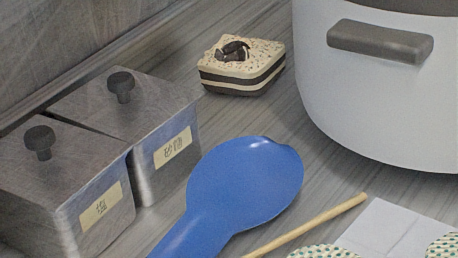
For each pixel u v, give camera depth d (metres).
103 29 0.746
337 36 0.567
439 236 0.589
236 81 0.777
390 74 0.586
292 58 0.859
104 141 0.610
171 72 0.826
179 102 0.651
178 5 0.820
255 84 0.776
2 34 0.641
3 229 0.613
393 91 0.593
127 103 0.657
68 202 0.552
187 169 0.679
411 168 0.634
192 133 0.670
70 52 0.716
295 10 0.666
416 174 0.659
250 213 0.628
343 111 0.640
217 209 0.630
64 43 0.706
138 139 0.608
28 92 0.683
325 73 0.639
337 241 0.596
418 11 0.543
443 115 0.587
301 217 0.625
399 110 0.600
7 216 0.597
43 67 0.691
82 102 0.666
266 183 0.659
